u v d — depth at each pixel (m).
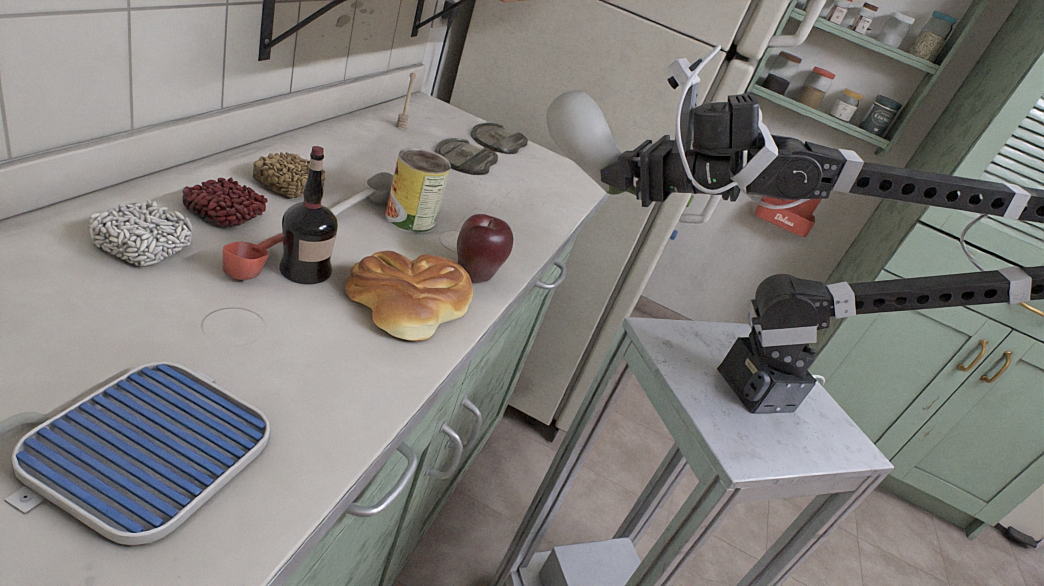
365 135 1.148
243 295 0.700
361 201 0.950
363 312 0.741
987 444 1.988
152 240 0.677
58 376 0.542
